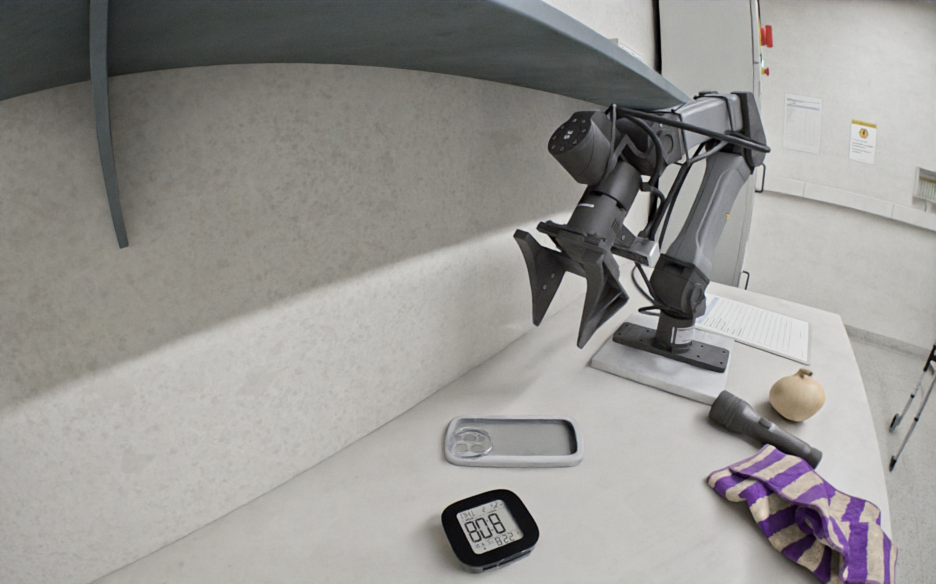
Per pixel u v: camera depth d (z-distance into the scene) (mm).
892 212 1658
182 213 260
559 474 397
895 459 998
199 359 296
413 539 326
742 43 775
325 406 413
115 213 194
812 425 395
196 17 143
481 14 208
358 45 265
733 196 510
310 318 377
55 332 195
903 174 1545
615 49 317
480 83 474
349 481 394
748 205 929
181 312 276
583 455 409
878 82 1470
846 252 2032
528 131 578
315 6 169
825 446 354
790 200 2260
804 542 239
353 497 373
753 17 721
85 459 218
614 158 383
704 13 811
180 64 214
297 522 336
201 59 217
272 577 273
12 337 166
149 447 266
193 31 161
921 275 1594
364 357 442
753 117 448
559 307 797
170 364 275
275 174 314
